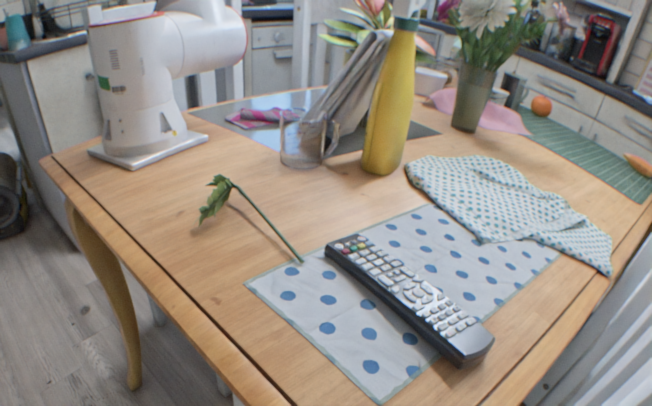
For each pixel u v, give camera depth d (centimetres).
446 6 51.7
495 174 54.8
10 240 175.3
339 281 38.2
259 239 42.2
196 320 35.6
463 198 48.0
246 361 32.9
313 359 32.7
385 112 44.4
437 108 80.1
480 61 56.8
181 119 55.7
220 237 42.4
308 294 37.0
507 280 39.8
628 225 53.6
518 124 75.7
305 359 32.7
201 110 70.8
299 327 34.5
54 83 103.7
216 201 42.7
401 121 46.0
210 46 48.7
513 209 47.2
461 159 57.9
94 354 130.7
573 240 46.0
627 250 48.7
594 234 47.6
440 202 47.4
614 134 124.3
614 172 70.9
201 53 48.8
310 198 47.8
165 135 53.8
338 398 30.6
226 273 38.8
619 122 118.8
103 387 123.0
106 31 38.7
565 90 130.2
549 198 51.3
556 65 124.3
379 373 31.9
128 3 122.0
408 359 32.8
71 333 136.4
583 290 40.8
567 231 47.4
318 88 83.5
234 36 50.0
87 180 52.7
